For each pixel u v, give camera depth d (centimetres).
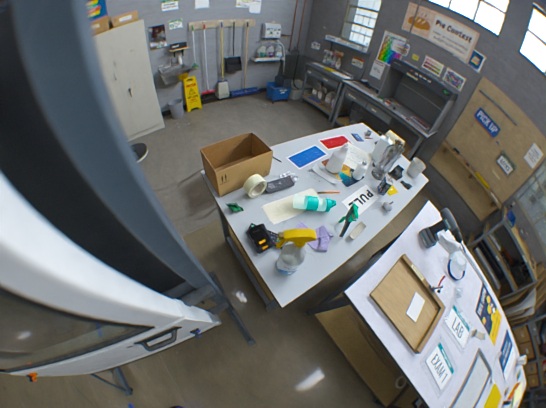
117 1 99.6
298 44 312.9
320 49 300.5
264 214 88.9
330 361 119.5
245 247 78.7
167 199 194.7
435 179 233.3
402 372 50.1
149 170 217.1
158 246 27.1
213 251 167.7
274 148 117.7
